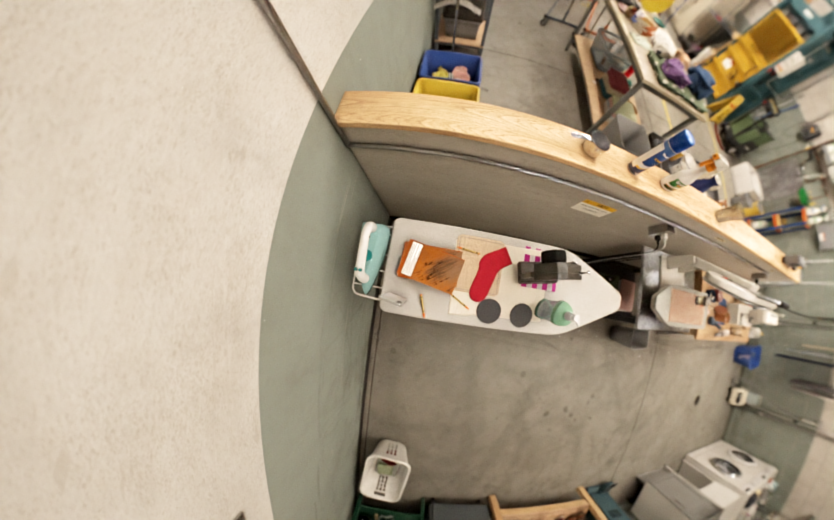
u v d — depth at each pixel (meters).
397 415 1.567
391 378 1.585
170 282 0.194
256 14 0.179
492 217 1.216
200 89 0.164
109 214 0.106
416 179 0.893
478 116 0.524
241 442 0.318
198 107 0.173
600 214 0.813
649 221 0.714
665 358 1.581
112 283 0.117
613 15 0.931
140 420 0.131
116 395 0.109
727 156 1.737
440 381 1.584
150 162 0.138
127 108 0.092
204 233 0.242
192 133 0.180
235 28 0.163
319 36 0.335
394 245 0.748
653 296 0.805
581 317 0.738
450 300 0.740
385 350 1.596
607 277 1.333
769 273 0.628
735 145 1.549
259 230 0.367
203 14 0.113
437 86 1.356
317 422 0.717
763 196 1.398
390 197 1.164
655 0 0.758
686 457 1.459
